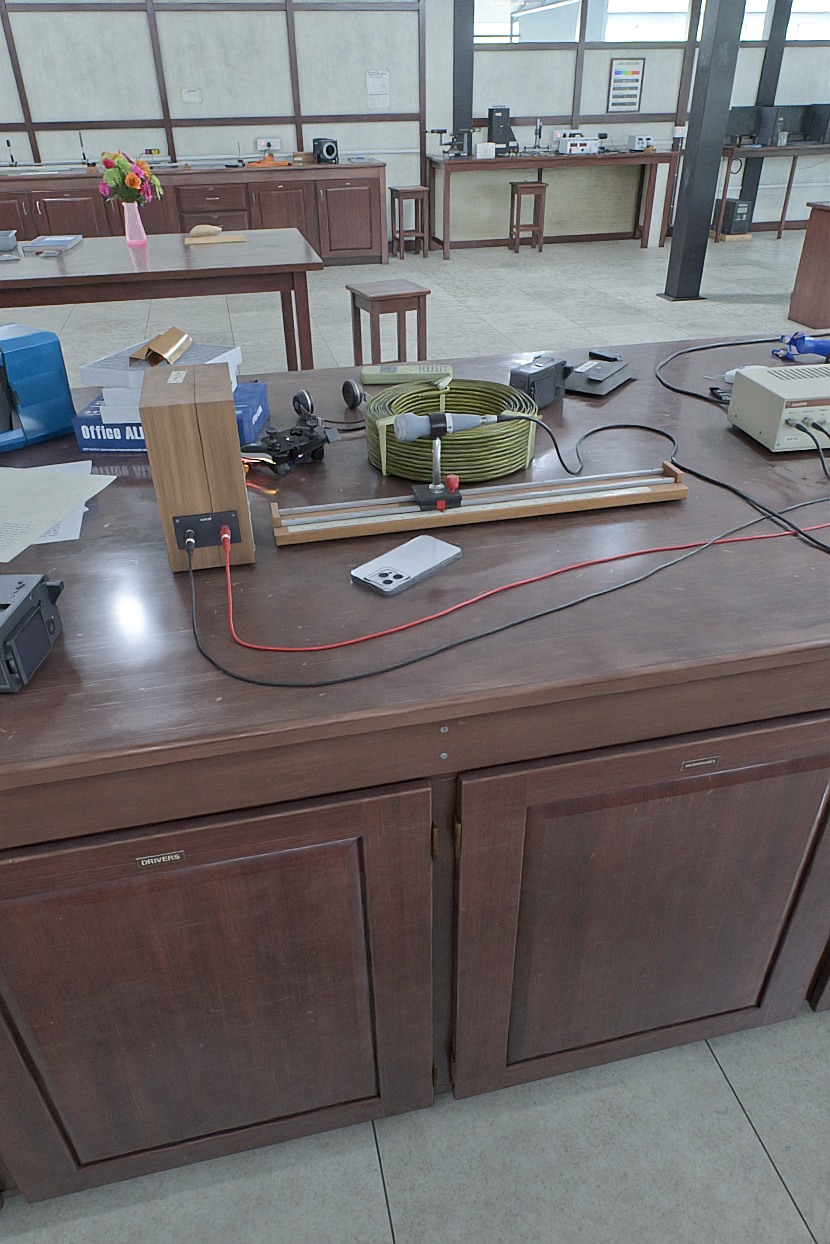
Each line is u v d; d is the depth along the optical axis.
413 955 1.081
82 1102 1.089
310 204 7.597
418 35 7.700
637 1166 1.300
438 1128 1.352
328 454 1.444
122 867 0.887
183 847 0.891
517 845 1.010
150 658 0.932
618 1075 1.420
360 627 0.978
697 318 5.974
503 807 0.969
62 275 3.415
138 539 1.181
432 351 5.342
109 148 7.636
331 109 7.859
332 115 7.867
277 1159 1.317
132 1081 1.089
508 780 0.946
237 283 3.633
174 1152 1.204
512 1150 1.323
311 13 7.436
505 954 1.125
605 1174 1.291
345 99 7.841
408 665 0.912
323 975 1.060
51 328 6.040
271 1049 1.120
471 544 1.151
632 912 1.136
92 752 0.801
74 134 7.522
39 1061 1.029
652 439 1.480
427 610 1.008
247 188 7.437
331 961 1.048
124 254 3.836
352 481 1.343
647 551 1.122
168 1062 1.084
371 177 7.603
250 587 1.061
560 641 0.947
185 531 1.058
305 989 1.067
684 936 1.197
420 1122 1.361
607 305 6.373
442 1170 1.300
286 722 0.834
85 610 1.021
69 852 0.860
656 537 1.160
